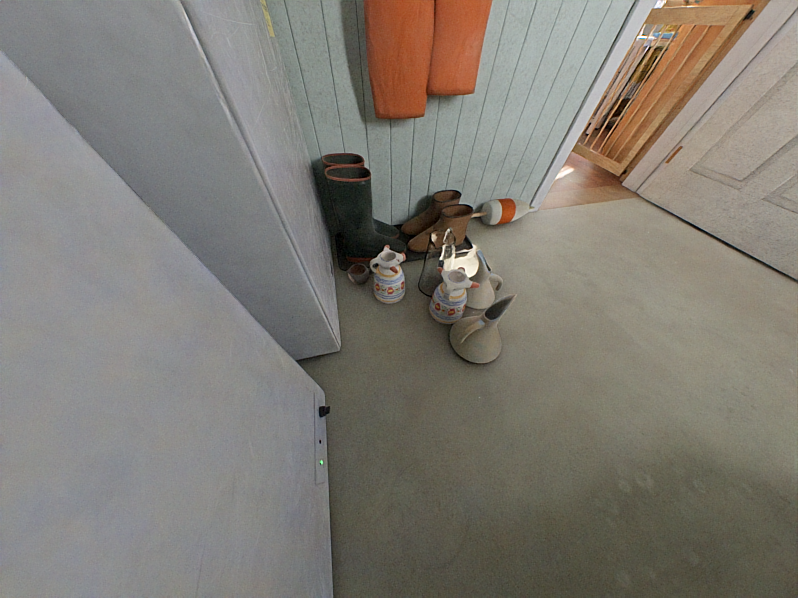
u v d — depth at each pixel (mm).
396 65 653
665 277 1006
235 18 293
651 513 518
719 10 1082
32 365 102
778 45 936
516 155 1054
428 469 562
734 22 1048
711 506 527
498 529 497
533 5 688
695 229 1250
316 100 737
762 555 479
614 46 809
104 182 149
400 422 626
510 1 670
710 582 455
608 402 669
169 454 158
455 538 488
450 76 700
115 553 119
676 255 1105
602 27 768
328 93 731
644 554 477
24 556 91
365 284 950
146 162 249
